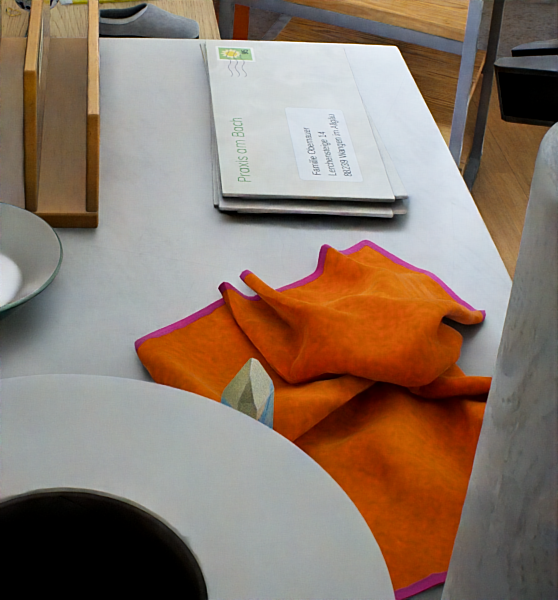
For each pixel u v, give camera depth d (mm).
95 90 723
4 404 284
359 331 611
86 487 263
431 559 529
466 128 2839
